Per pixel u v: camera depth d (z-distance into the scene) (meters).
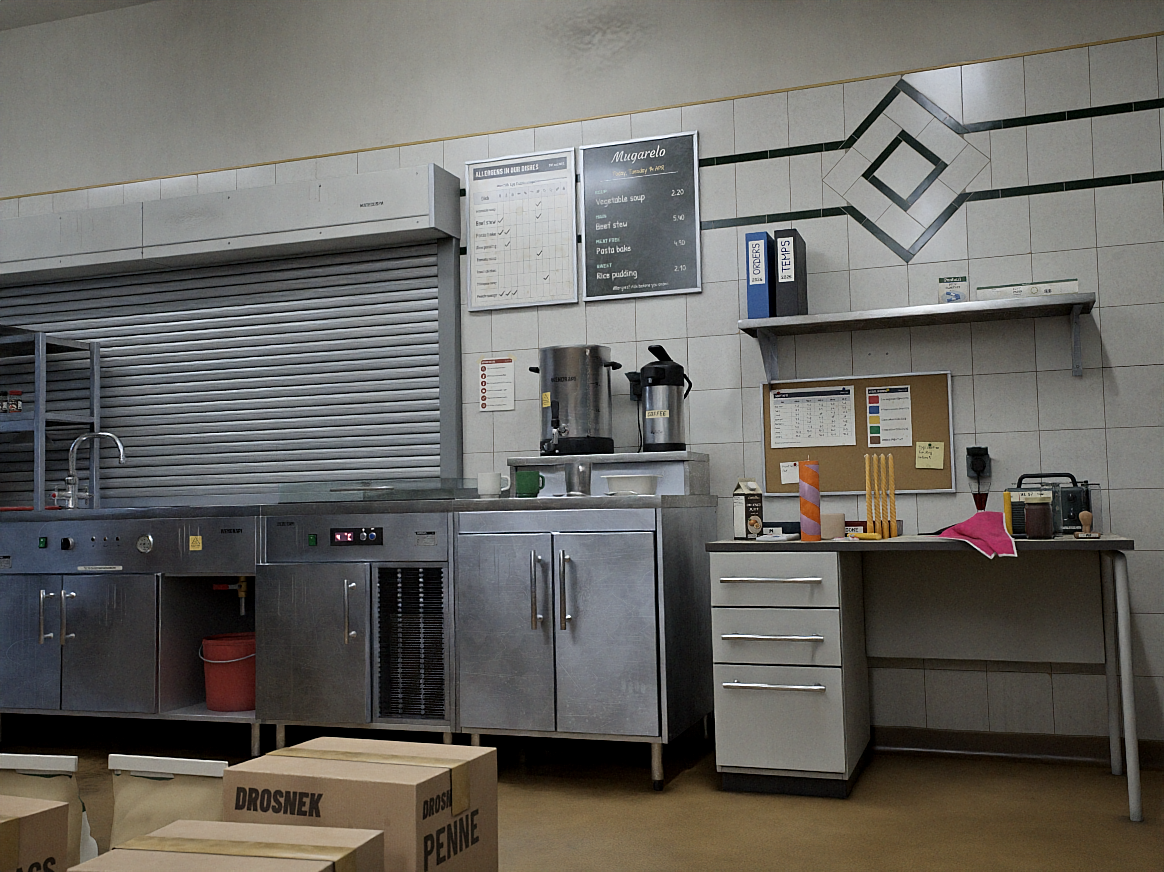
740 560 3.488
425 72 4.753
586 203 4.454
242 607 4.233
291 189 4.662
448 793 1.499
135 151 5.236
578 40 4.528
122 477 5.120
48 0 5.221
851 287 4.111
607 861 2.842
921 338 4.020
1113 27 3.875
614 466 4.050
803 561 3.424
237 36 5.079
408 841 1.428
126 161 5.250
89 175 5.318
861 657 3.807
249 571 4.021
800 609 3.419
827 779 3.417
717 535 4.228
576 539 3.596
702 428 4.268
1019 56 3.961
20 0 5.220
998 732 3.869
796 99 4.214
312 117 4.927
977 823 3.119
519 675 3.637
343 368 4.757
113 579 4.190
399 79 4.792
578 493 3.681
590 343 4.437
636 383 4.318
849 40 4.168
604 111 4.475
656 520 3.533
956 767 3.764
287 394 4.843
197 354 5.006
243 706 4.119
